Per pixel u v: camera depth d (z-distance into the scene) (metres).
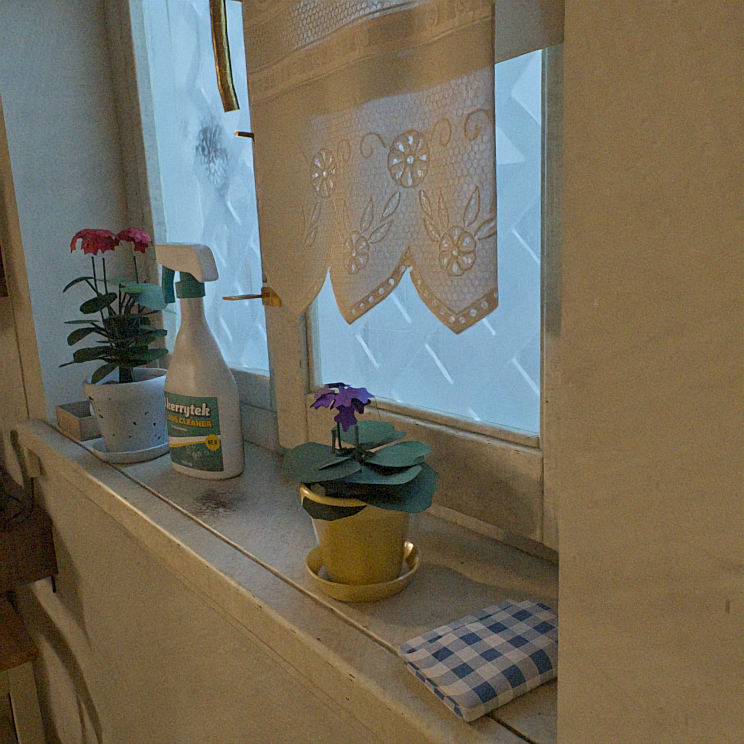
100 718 1.113
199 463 0.758
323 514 0.463
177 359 0.762
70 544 1.078
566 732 0.332
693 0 0.233
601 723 0.315
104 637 1.006
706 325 0.248
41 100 0.997
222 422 0.744
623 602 0.295
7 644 1.194
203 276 0.721
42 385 1.051
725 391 0.246
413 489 0.472
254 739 0.633
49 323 1.042
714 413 0.251
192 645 0.721
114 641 0.966
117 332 0.860
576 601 0.315
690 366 0.255
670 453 0.267
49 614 1.307
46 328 1.040
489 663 0.386
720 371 0.247
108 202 1.077
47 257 1.029
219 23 0.610
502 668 0.381
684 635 0.275
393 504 0.450
